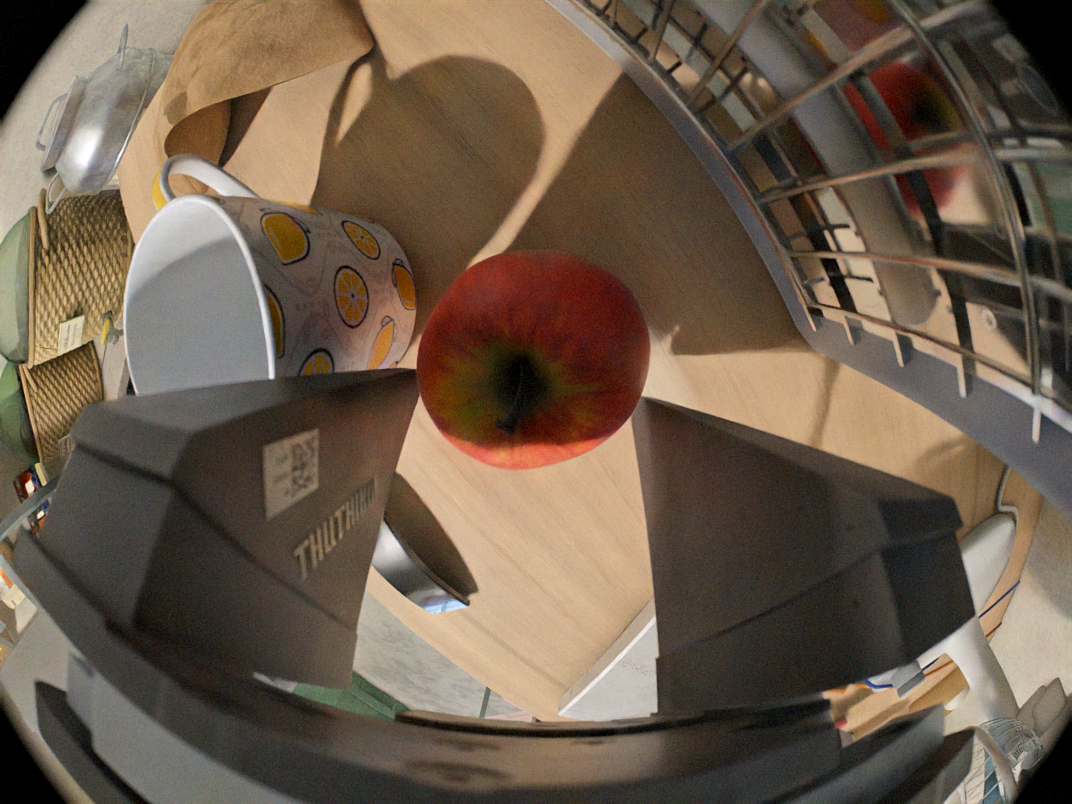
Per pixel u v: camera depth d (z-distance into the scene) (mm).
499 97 113
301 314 75
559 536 178
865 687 219
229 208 59
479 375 92
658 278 133
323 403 54
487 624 209
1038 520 139
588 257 133
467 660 227
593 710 214
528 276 88
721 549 62
